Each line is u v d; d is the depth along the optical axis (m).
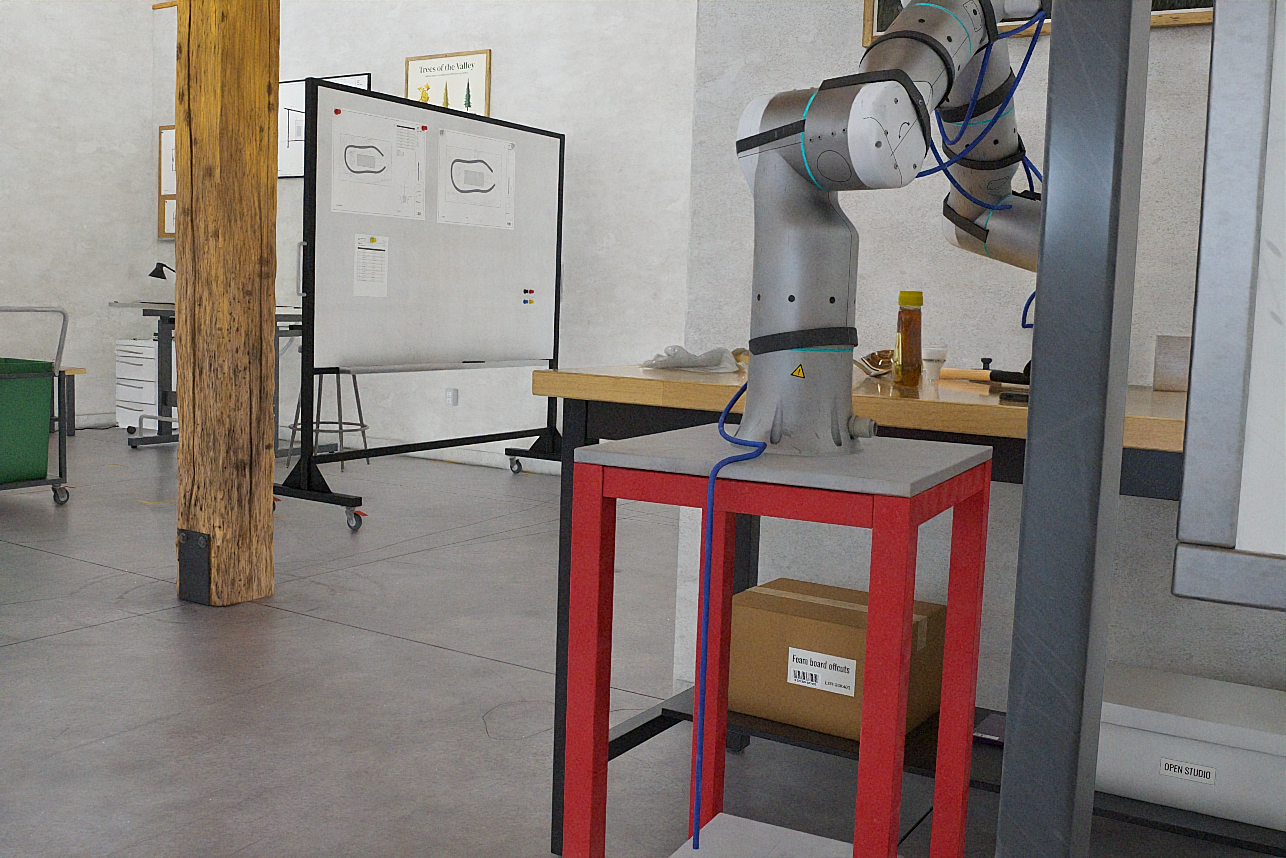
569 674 1.406
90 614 3.721
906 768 2.172
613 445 1.419
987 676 2.623
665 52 6.466
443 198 5.948
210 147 3.746
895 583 1.219
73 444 7.573
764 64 2.804
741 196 2.857
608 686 1.420
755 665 2.391
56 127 8.082
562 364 6.948
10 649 3.329
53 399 8.083
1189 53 2.330
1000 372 2.194
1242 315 0.369
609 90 6.665
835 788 2.596
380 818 2.363
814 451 1.389
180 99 3.805
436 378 7.448
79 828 2.252
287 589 4.139
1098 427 0.384
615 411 2.084
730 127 2.860
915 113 1.358
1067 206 0.384
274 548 4.781
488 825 2.353
